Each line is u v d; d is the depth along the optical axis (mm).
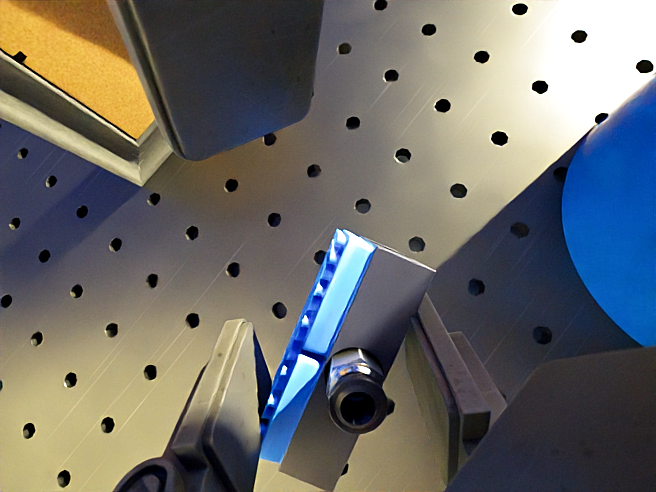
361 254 81
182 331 241
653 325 167
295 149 254
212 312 240
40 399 249
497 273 213
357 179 241
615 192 163
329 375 80
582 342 198
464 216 224
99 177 280
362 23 266
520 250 214
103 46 186
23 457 243
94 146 218
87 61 185
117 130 223
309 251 237
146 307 250
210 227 254
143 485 57
